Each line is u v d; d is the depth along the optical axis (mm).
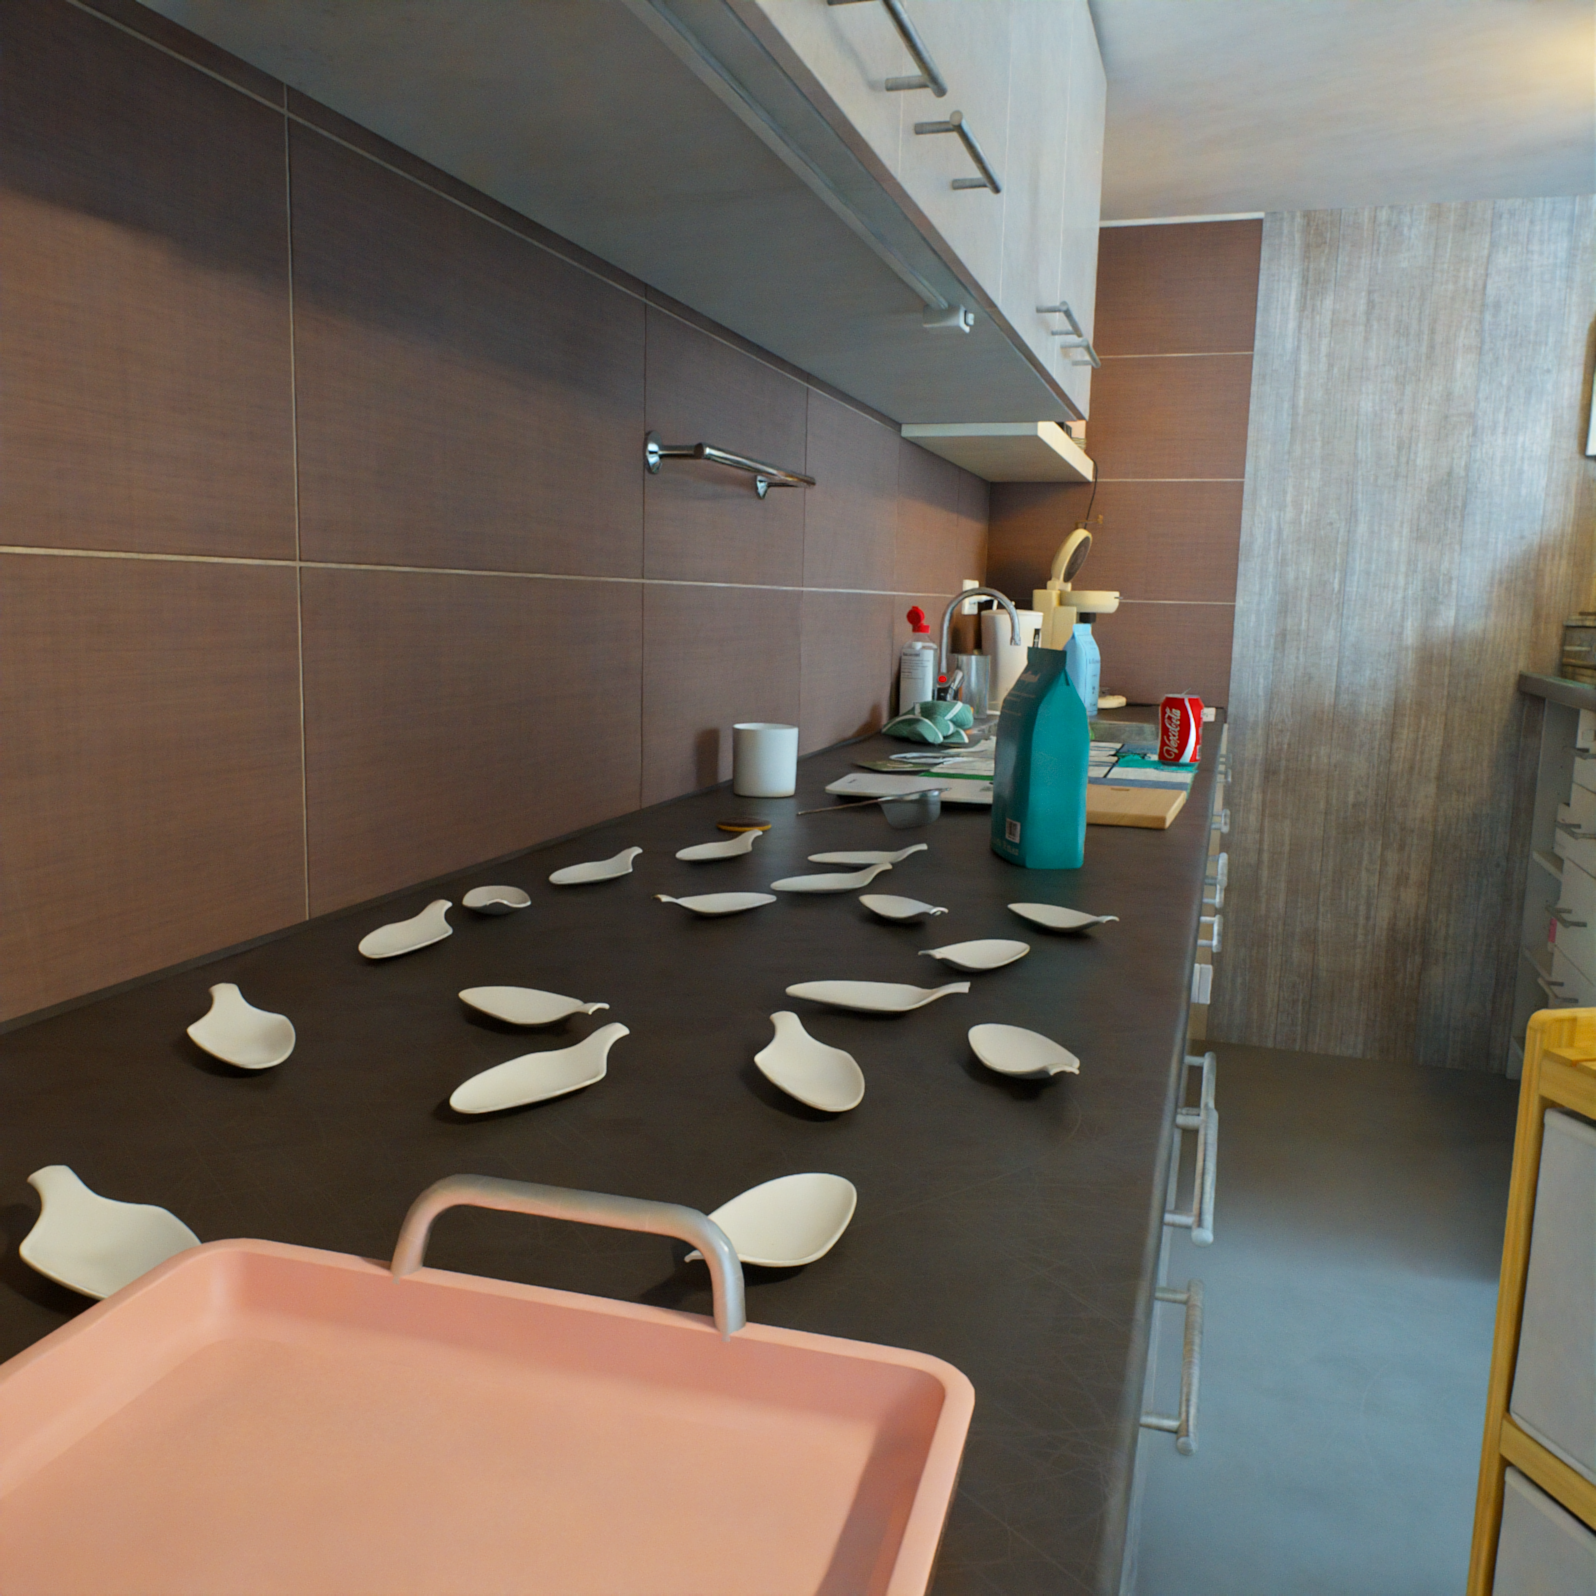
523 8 800
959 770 2054
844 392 2248
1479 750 3315
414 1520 359
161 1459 381
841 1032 799
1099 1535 372
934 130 1149
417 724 1135
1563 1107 909
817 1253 506
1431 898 3391
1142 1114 681
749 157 1060
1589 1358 874
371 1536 352
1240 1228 2511
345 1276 443
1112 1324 481
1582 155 2838
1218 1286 2294
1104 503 3502
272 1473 376
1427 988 3421
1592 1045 915
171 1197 562
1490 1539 958
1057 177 1951
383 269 1049
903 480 2684
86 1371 402
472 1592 334
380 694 1083
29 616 763
